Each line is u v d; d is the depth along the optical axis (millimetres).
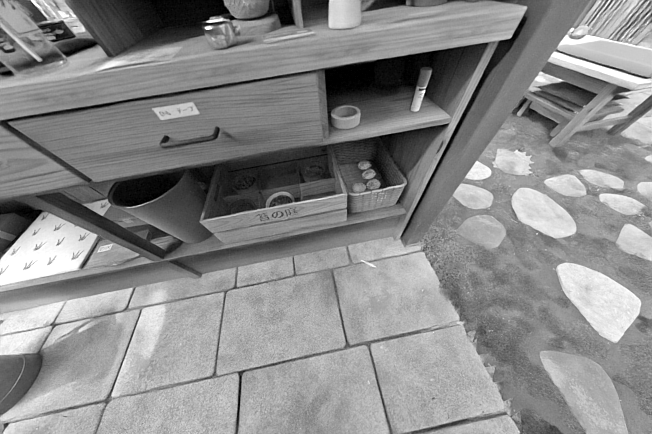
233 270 968
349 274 907
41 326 882
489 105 408
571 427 575
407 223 897
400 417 617
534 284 816
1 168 357
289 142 418
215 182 767
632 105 1534
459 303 796
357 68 711
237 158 447
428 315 780
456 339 726
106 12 322
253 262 965
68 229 876
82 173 405
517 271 848
